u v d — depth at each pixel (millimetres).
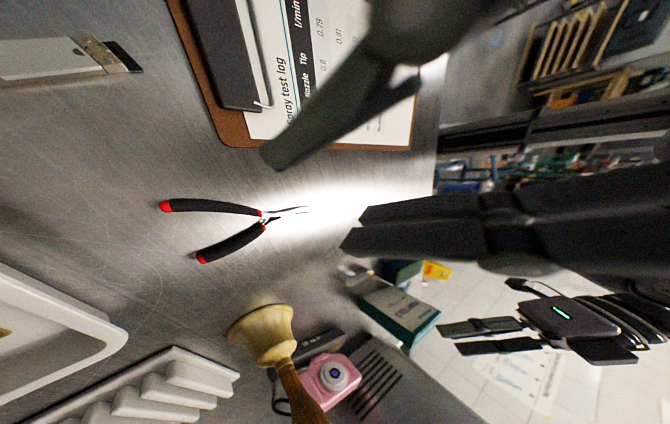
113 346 113
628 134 398
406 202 83
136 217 120
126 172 109
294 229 196
